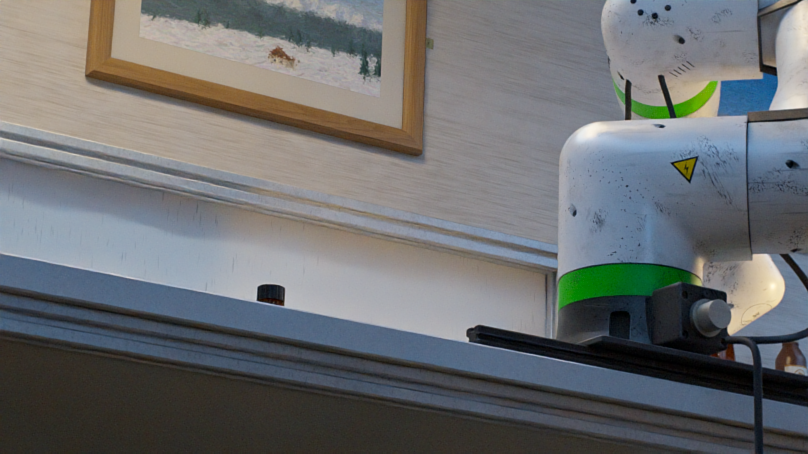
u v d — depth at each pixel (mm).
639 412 1888
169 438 2086
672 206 2007
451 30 4559
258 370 1700
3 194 3048
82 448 2147
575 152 2055
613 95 4754
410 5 4495
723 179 1996
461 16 4582
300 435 2051
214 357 1682
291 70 4311
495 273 3463
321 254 3297
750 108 4948
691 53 2379
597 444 2040
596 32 4770
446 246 3378
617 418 1880
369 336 1749
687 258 2012
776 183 1991
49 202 3086
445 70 4526
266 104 4242
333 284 3298
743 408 1937
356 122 4349
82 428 2057
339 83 4364
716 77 2408
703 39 2369
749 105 4948
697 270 2025
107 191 3135
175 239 3178
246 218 3245
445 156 4474
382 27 4453
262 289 2435
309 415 1967
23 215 3059
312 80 4331
